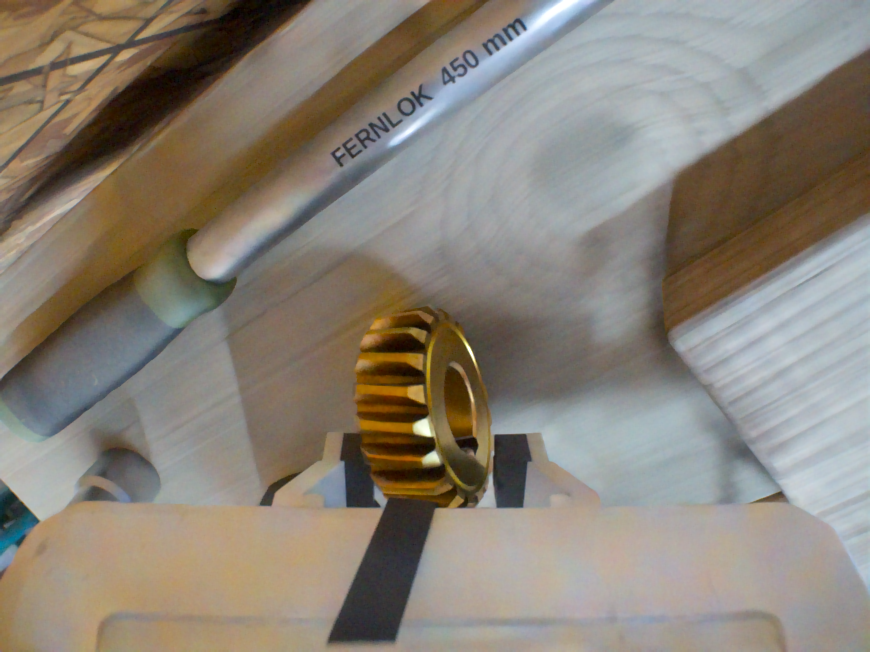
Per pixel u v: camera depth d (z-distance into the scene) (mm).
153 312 259
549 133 226
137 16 201
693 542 181
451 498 219
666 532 184
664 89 213
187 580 168
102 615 158
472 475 234
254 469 313
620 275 241
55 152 281
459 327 251
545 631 161
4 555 1882
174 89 333
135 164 262
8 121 205
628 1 204
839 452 206
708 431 258
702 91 211
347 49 228
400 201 246
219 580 169
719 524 187
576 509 194
